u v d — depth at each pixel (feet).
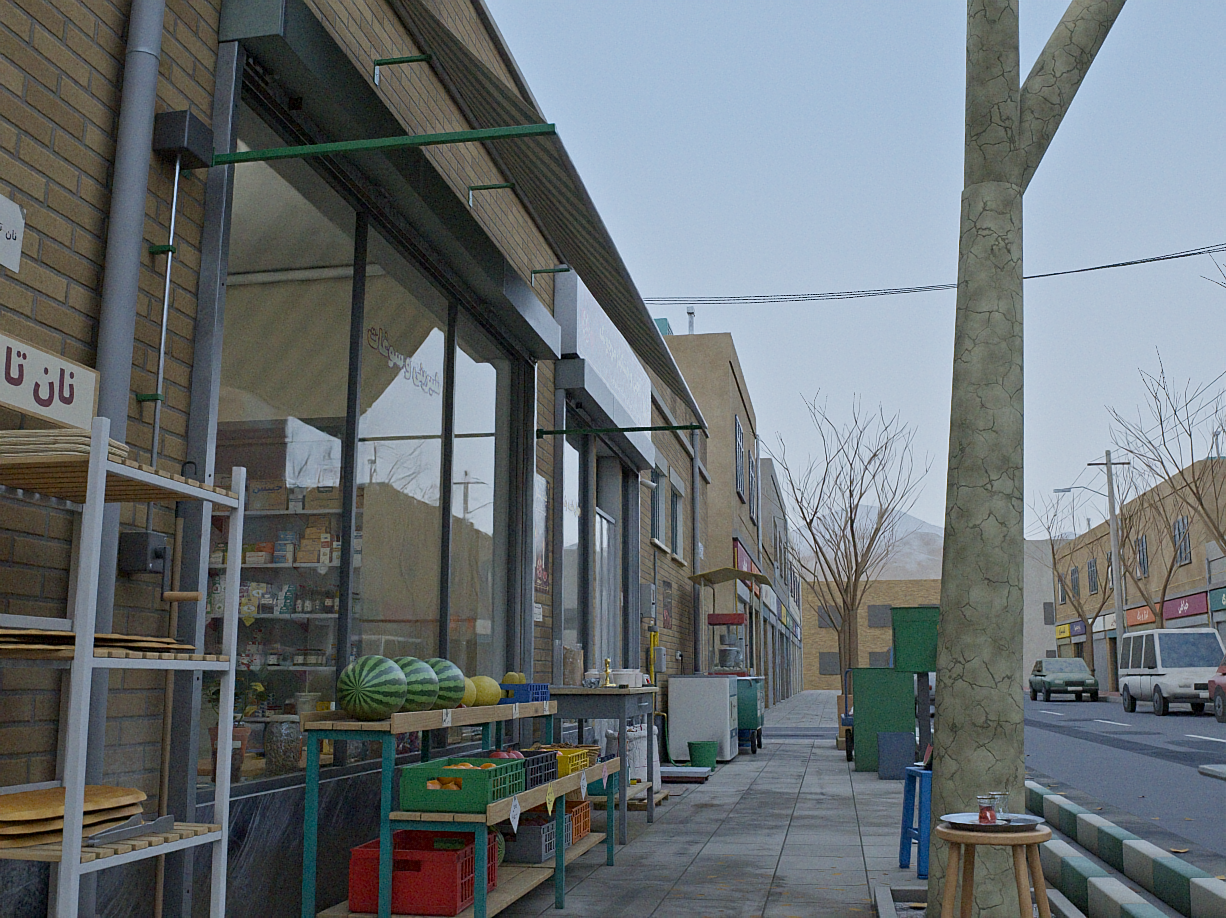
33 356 7.799
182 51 10.569
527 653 21.739
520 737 21.351
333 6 13.994
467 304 18.694
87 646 6.366
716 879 16.367
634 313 16.795
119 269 9.119
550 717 18.108
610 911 14.112
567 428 28.978
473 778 11.366
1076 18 14.555
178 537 10.059
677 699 38.732
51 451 6.863
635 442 31.276
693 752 35.173
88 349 9.098
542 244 24.338
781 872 16.928
